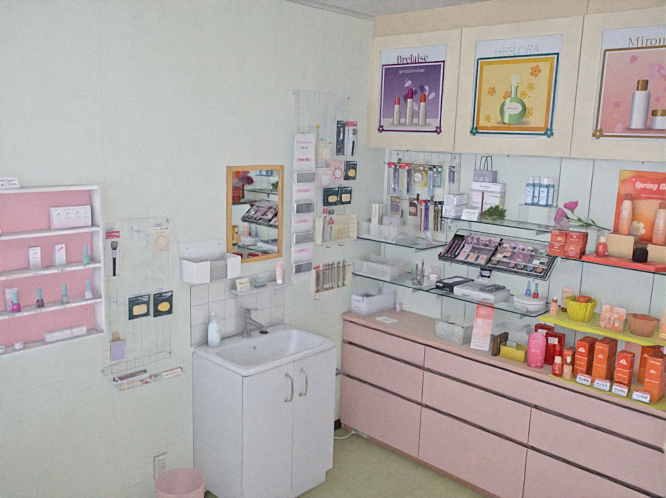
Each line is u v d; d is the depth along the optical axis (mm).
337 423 3822
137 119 2563
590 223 2849
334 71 3358
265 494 2868
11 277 2207
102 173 2488
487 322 3141
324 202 3410
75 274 2459
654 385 2553
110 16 2416
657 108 2535
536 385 2879
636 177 2761
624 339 2626
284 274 3303
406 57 3373
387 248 3856
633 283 2854
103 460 2685
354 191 3626
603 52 2657
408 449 3470
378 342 3537
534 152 2918
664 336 2589
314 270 3432
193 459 3041
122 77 2489
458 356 3165
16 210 2261
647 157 2577
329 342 3052
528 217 3179
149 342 2751
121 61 2476
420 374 3350
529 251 3072
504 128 3017
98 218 2420
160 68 2605
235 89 2900
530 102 2910
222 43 2810
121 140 2526
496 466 3080
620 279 2893
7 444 2373
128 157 2559
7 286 2278
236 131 2941
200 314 2939
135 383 2551
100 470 2681
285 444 2917
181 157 2743
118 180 2542
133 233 2608
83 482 2631
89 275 2503
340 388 3799
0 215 2224
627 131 2626
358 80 3508
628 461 2621
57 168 2355
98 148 2460
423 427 3377
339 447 3614
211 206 2900
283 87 3112
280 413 2860
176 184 2745
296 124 3214
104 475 2699
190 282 2773
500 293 3131
